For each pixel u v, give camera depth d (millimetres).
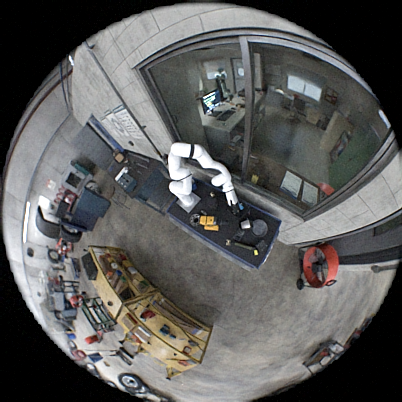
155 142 1137
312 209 640
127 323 694
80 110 1094
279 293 1304
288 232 1171
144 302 1218
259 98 1729
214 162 726
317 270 894
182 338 908
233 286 1548
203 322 1358
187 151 623
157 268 1896
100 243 2412
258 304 1322
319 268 865
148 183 1641
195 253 1879
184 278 1747
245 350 894
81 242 2672
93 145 2689
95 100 655
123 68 257
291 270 1402
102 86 414
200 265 1787
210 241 953
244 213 973
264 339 939
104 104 720
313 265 1008
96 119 1247
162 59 251
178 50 192
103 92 504
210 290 1592
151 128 899
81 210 2121
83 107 914
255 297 1388
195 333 1161
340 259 771
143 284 1558
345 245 765
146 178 1516
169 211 1133
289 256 1503
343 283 808
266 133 2562
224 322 1299
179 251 1944
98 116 1104
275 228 865
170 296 1651
